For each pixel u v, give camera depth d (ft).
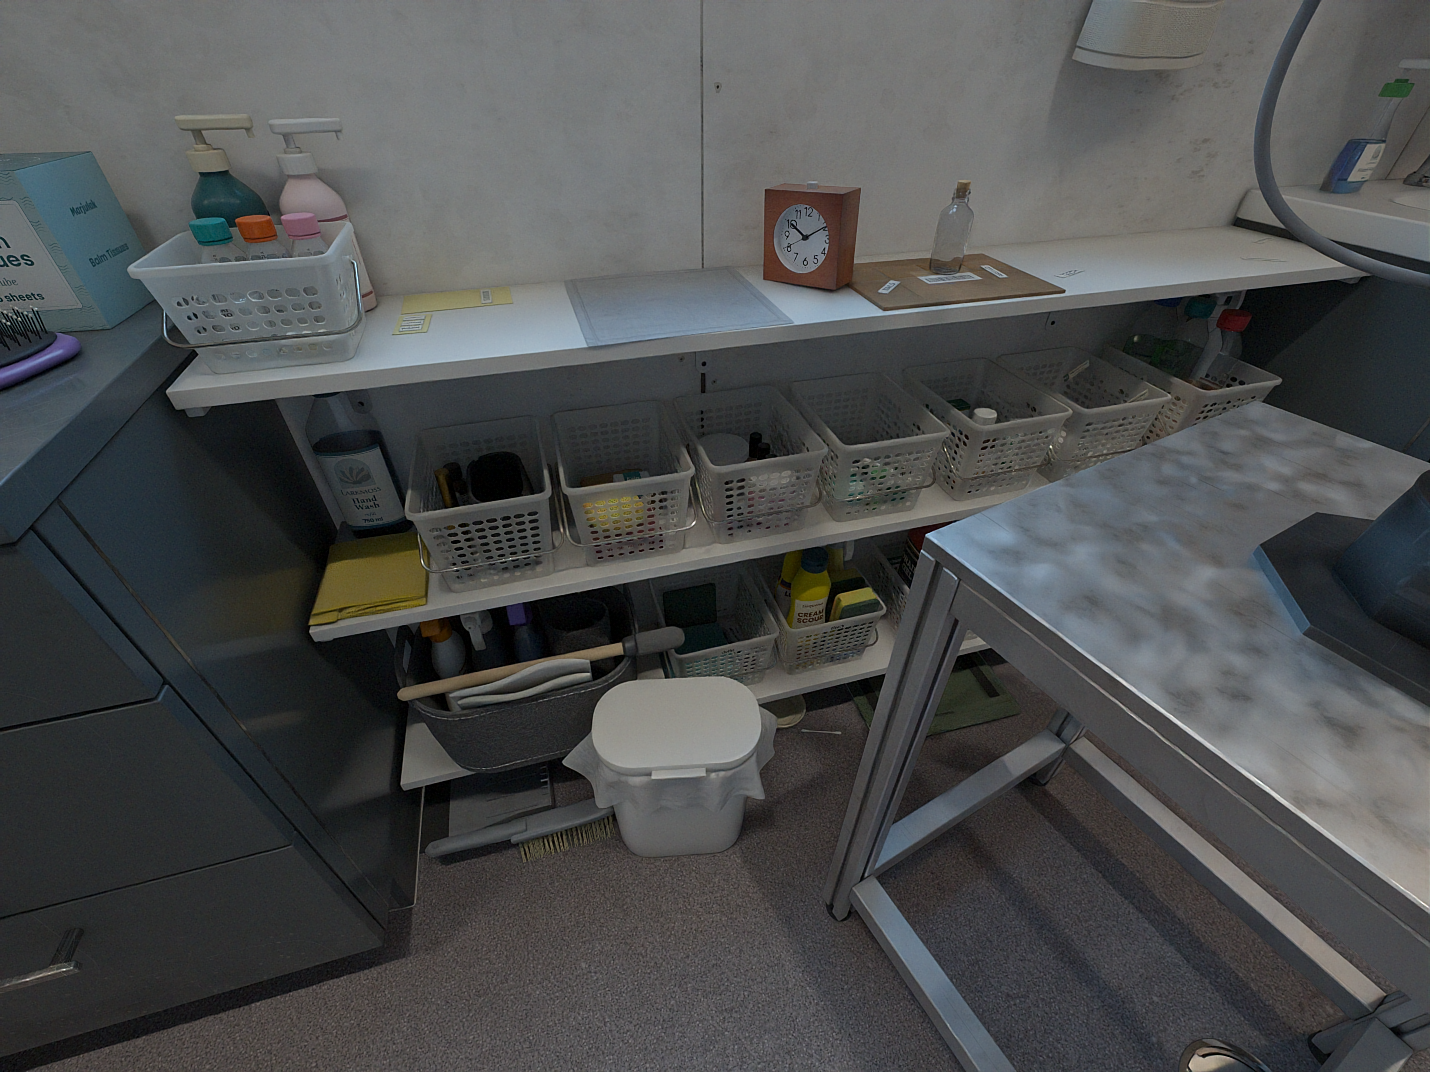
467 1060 2.579
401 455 2.807
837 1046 2.620
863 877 2.722
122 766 1.634
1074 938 2.939
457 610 2.505
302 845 2.100
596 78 2.168
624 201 2.428
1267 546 1.499
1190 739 1.135
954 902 3.060
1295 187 3.195
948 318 2.302
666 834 3.034
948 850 3.255
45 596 1.300
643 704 2.816
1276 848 1.067
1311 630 1.300
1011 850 3.255
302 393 1.844
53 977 1.895
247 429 2.235
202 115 1.857
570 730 3.037
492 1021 2.681
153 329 1.836
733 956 2.876
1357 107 3.068
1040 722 3.860
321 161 2.100
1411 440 2.752
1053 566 1.488
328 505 2.857
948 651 1.768
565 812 3.202
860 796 2.343
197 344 1.734
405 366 1.878
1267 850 1.081
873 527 2.882
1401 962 0.955
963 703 3.896
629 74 2.187
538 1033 2.648
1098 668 1.260
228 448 2.081
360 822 2.593
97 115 1.888
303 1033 2.650
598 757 2.653
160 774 1.687
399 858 2.961
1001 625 1.463
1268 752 1.098
